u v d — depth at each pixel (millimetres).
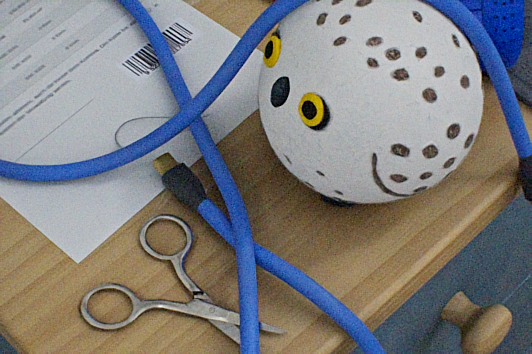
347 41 425
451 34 440
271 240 485
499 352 752
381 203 495
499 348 744
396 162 437
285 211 494
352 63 424
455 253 500
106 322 462
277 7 447
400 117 426
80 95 539
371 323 470
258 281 472
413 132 430
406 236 484
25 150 519
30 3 580
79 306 467
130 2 566
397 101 424
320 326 458
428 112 428
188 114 486
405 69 423
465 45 447
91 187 505
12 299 470
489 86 536
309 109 432
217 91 478
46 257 482
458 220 488
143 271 477
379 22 426
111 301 468
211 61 550
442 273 532
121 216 494
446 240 483
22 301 469
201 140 505
